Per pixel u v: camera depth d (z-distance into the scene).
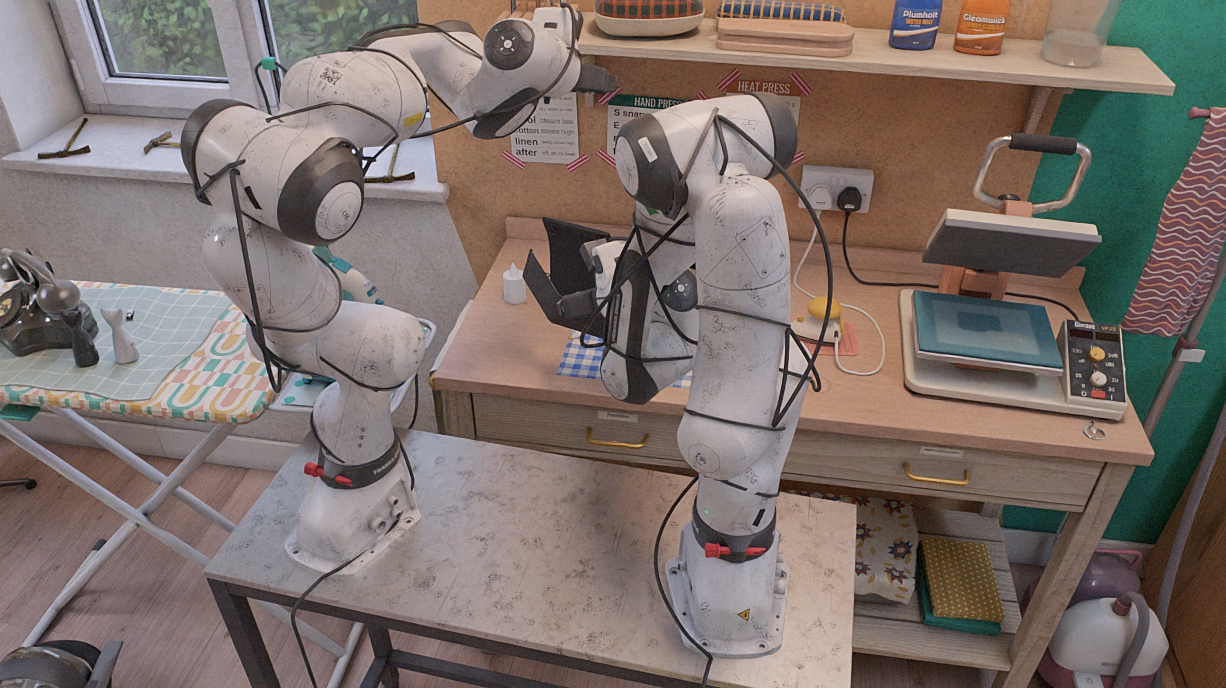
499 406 1.713
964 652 1.963
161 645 2.209
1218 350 1.984
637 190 1.021
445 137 1.978
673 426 1.674
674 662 1.230
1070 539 1.691
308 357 1.216
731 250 0.990
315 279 1.073
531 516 1.446
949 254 1.602
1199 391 2.055
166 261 2.310
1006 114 1.755
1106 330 1.622
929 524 2.269
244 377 1.627
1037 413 1.597
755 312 1.026
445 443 1.584
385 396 1.281
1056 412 1.600
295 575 1.343
